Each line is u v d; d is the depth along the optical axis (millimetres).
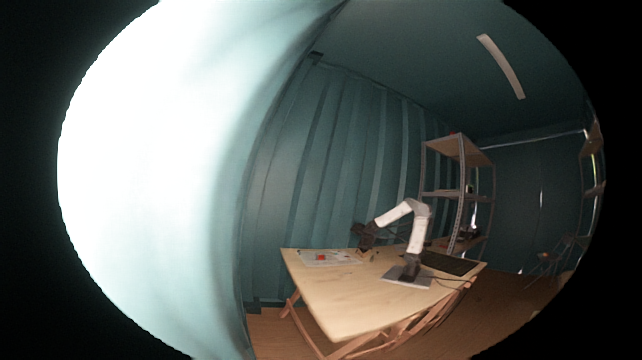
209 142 115
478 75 825
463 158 1023
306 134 1067
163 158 79
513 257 953
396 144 1383
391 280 491
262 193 846
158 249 65
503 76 657
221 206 193
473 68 771
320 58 1070
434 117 1734
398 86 1384
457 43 576
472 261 598
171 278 63
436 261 695
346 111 1219
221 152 142
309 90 1117
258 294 761
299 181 994
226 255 311
